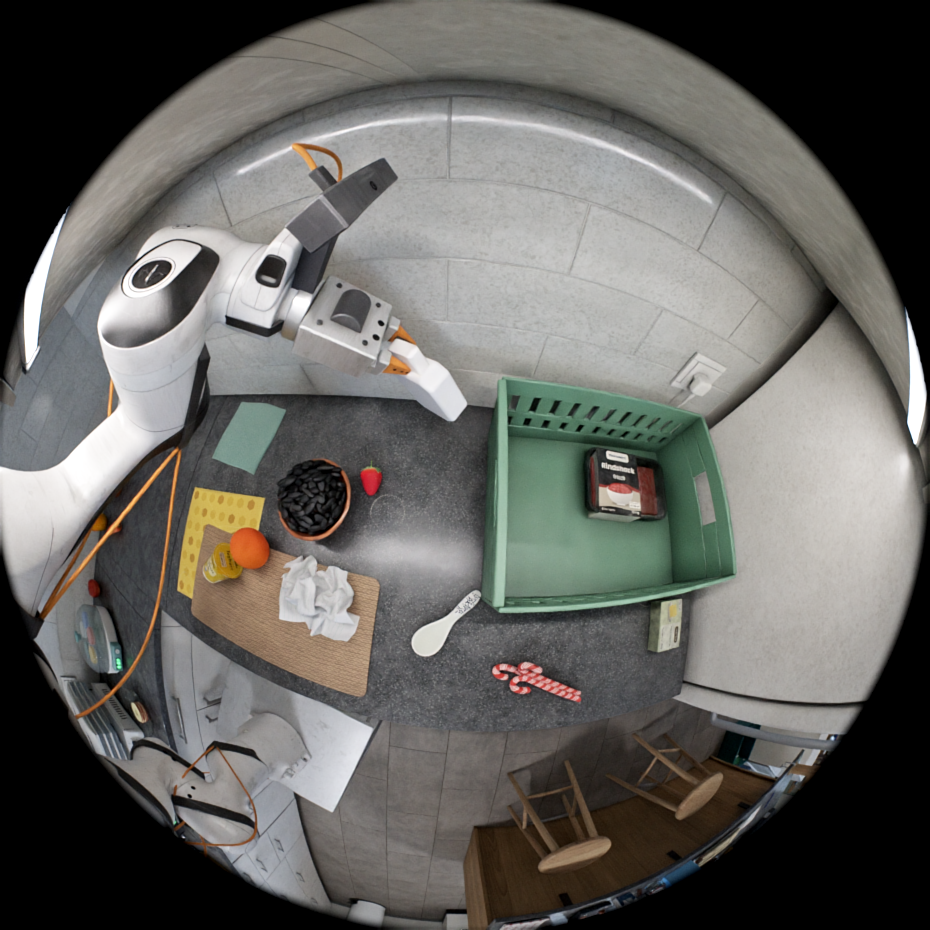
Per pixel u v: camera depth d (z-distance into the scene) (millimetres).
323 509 358
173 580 339
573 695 310
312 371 470
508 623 381
